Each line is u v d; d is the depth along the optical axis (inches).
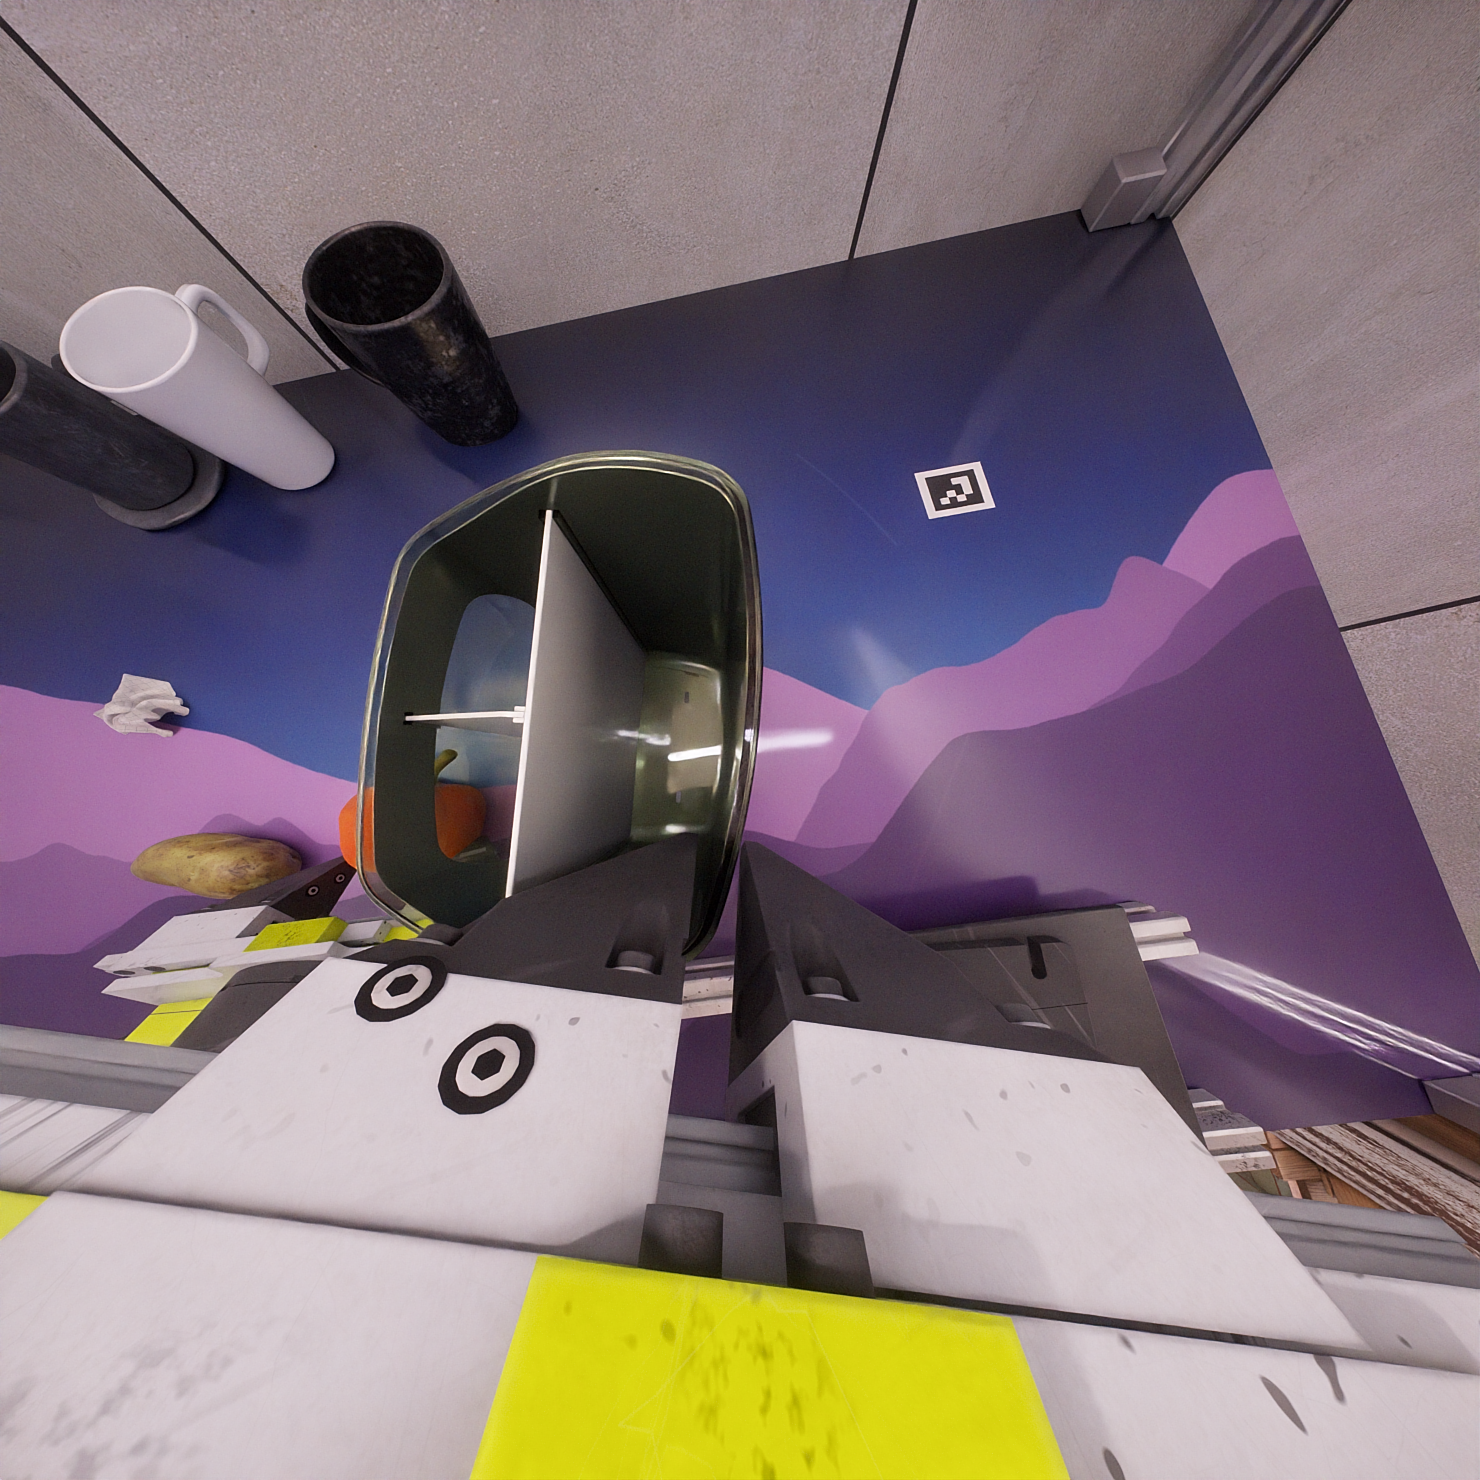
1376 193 8.44
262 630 12.38
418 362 9.57
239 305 10.85
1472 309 7.84
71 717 12.60
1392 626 9.72
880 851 10.88
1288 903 10.21
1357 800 10.25
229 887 10.12
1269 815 10.35
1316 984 10.06
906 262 11.83
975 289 11.66
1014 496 11.23
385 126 8.42
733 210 10.51
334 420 12.66
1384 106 8.12
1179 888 10.38
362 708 12.03
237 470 12.77
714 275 11.83
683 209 10.35
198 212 9.16
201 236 9.53
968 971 8.86
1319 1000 10.03
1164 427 11.10
